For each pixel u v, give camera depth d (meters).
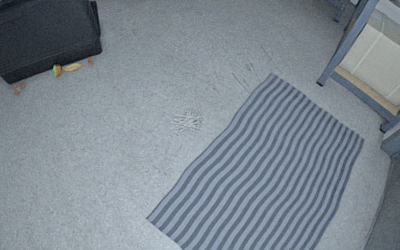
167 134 0.868
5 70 0.774
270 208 0.741
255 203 0.749
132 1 1.275
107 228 0.687
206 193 0.761
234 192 0.766
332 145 0.868
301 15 1.301
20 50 0.732
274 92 0.980
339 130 0.902
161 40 1.110
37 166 0.768
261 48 1.119
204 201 0.747
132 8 1.239
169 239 0.685
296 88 0.995
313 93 1.000
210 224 0.711
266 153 0.842
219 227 0.707
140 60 1.040
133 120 0.889
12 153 0.782
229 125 0.887
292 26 1.234
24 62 0.793
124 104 0.922
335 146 0.866
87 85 0.960
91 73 0.994
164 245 0.674
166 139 0.858
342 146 0.867
